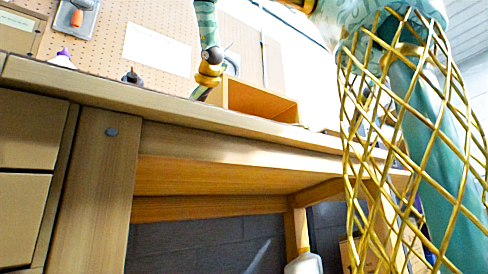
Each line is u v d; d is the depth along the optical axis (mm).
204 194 1136
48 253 385
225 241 1216
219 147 667
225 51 1592
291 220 1451
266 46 1913
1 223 350
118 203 465
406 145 526
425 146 491
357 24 592
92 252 419
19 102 402
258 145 767
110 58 1091
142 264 956
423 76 489
